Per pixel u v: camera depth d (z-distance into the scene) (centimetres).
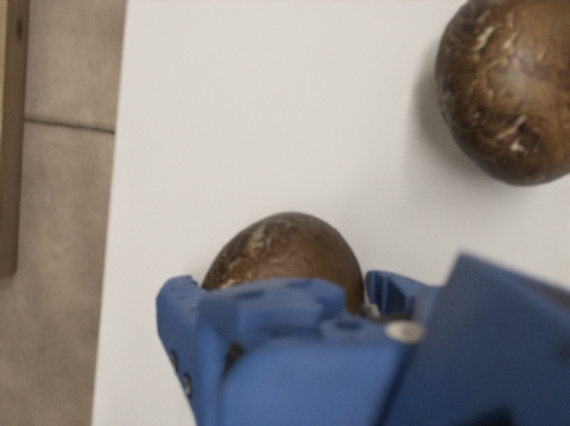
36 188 106.6
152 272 16.3
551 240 15.9
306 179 15.7
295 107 15.3
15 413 115.7
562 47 10.7
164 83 15.2
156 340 16.7
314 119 15.3
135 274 16.3
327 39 14.9
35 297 110.8
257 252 12.5
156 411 17.1
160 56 15.1
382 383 5.3
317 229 13.4
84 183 106.3
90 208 107.2
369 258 16.1
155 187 15.8
